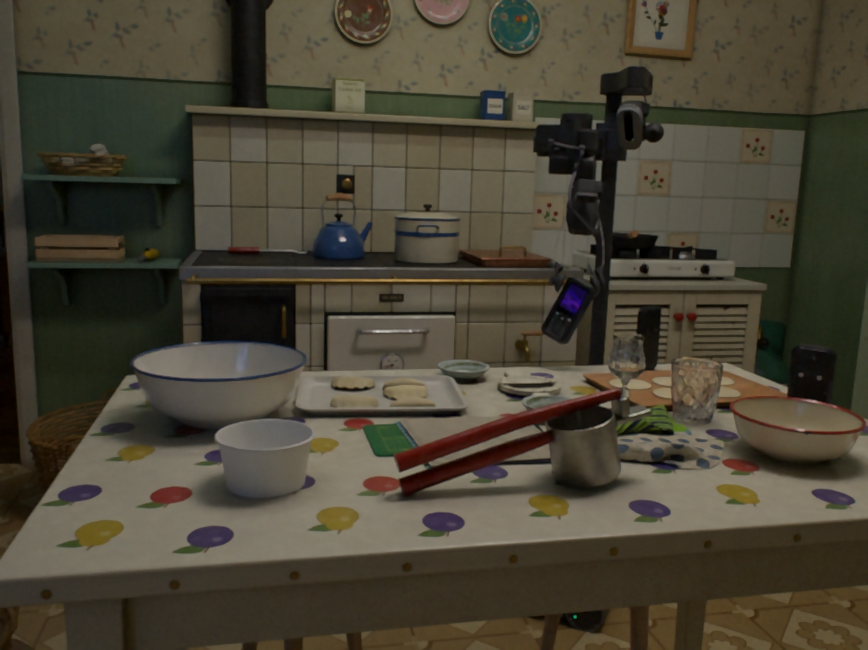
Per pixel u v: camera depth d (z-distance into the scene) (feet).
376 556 2.544
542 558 2.674
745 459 3.530
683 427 3.890
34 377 9.789
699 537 2.794
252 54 9.231
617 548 2.730
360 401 4.071
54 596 2.345
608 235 6.981
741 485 3.217
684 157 11.138
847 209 10.736
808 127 11.490
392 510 2.867
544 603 2.970
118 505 2.836
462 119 9.780
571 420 3.314
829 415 3.728
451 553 2.598
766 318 11.915
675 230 11.312
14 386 13.546
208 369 4.211
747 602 7.185
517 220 10.347
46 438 8.944
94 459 3.281
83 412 10.040
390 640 6.417
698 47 10.912
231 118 9.370
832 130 11.006
